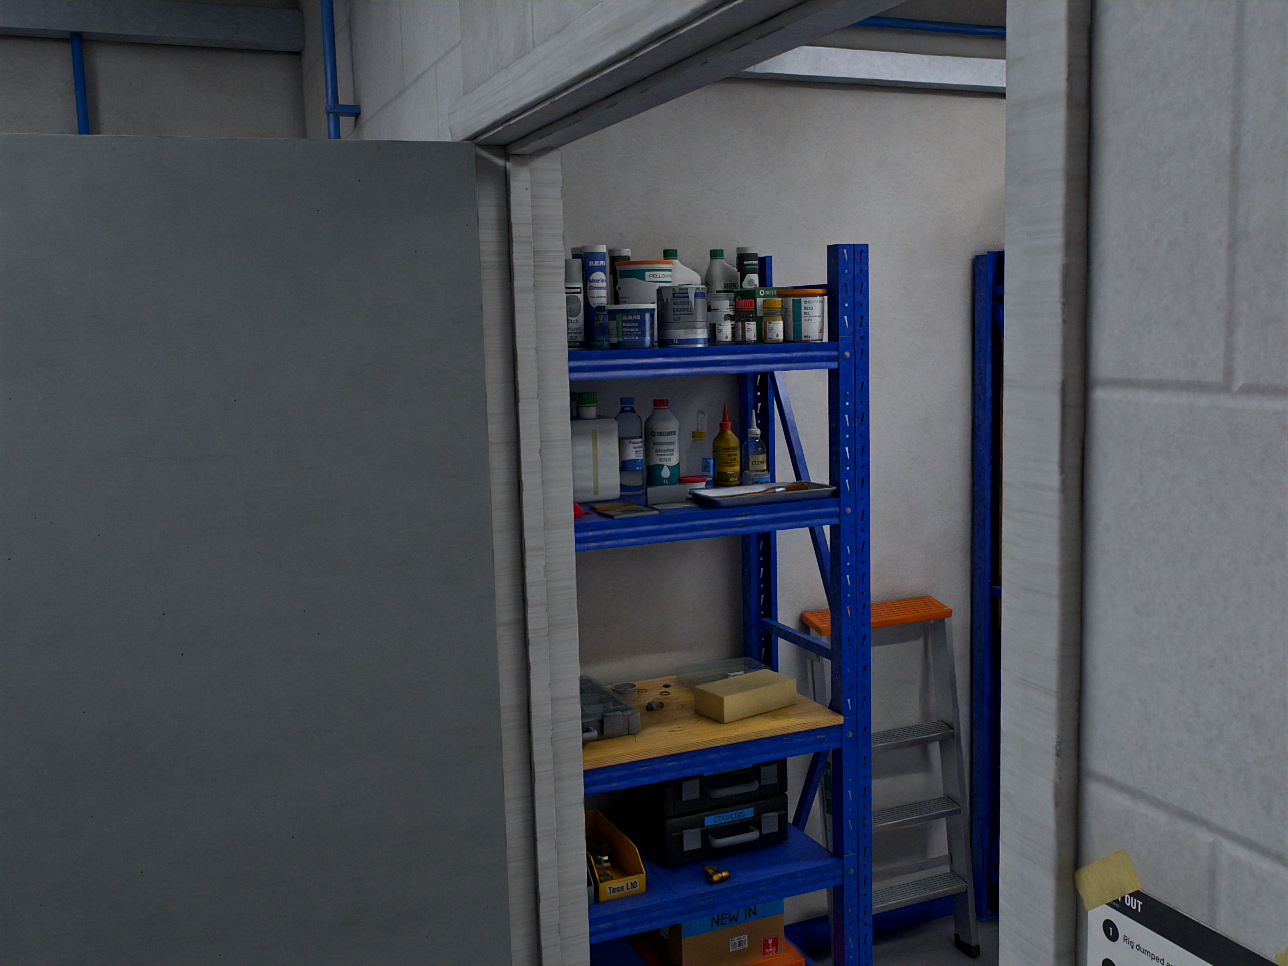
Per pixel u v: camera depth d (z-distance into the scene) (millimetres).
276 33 2693
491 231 1601
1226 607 546
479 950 1656
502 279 1614
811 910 3595
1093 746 629
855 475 2872
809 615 3449
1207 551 553
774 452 3293
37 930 1476
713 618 3363
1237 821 550
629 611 3261
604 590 3226
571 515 1687
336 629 1549
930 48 3447
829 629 3380
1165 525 575
